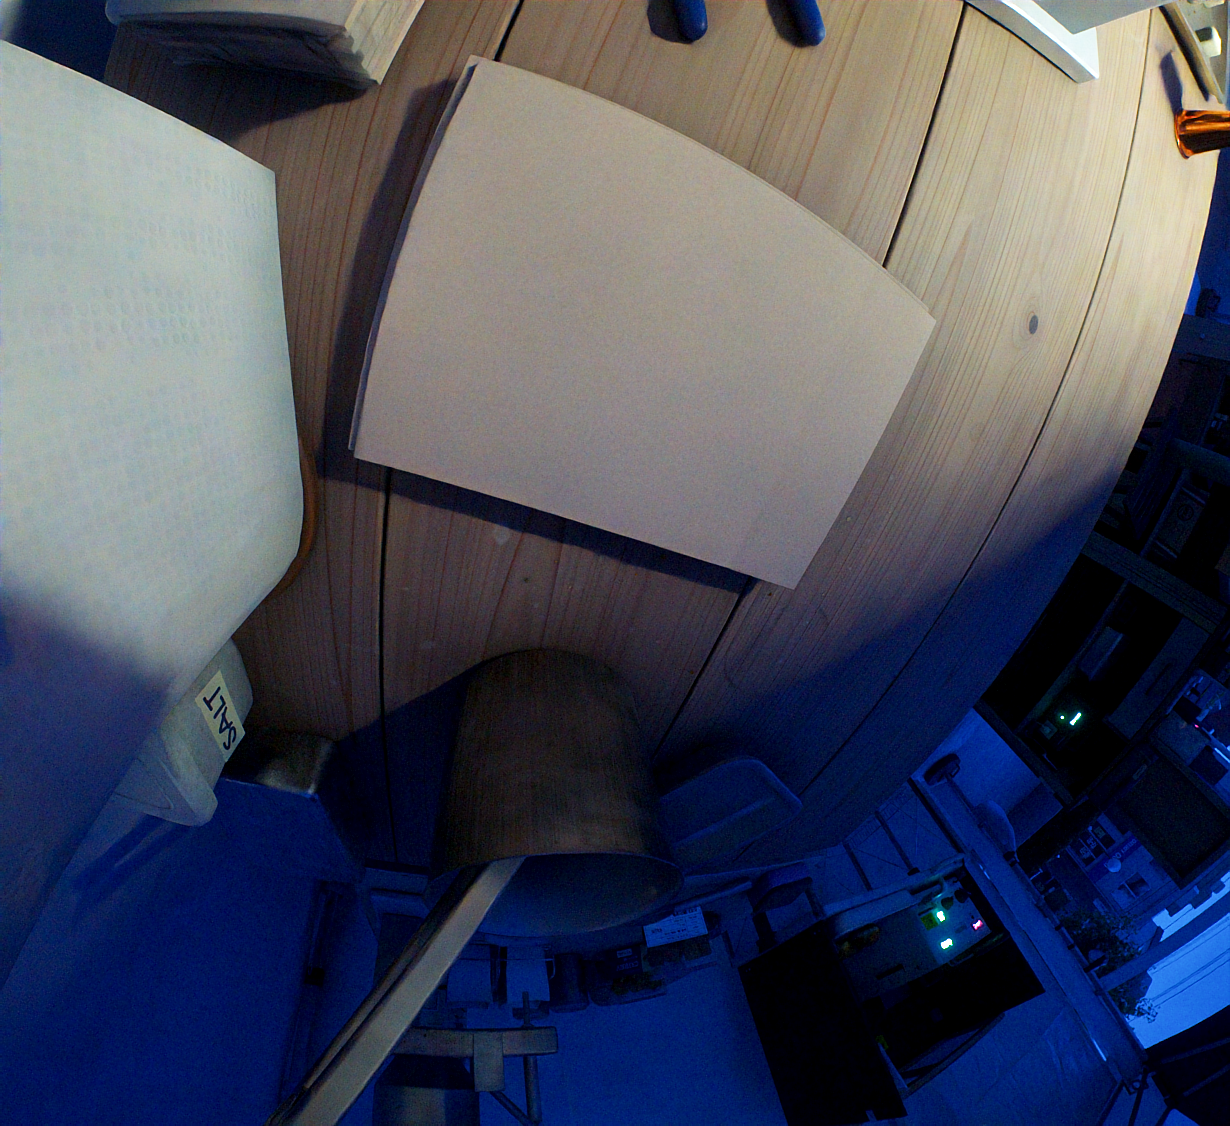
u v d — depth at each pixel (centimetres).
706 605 22.3
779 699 27.6
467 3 7.5
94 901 16.0
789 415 16.3
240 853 43.3
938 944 67.7
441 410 14.0
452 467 15.1
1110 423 21.5
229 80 6.7
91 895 15.9
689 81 10.3
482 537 18.2
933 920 73.8
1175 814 69.6
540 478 15.9
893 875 144.3
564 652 21.5
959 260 14.8
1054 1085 54.1
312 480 14.7
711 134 11.5
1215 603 63.5
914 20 8.4
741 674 25.5
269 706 20.8
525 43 8.8
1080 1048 63.9
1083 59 7.1
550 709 17.9
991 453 20.8
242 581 11.0
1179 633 73.5
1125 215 13.1
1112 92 8.7
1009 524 24.1
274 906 52.1
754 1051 74.6
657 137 10.4
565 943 51.0
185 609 8.1
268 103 7.8
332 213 10.7
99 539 5.1
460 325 12.6
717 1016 81.2
